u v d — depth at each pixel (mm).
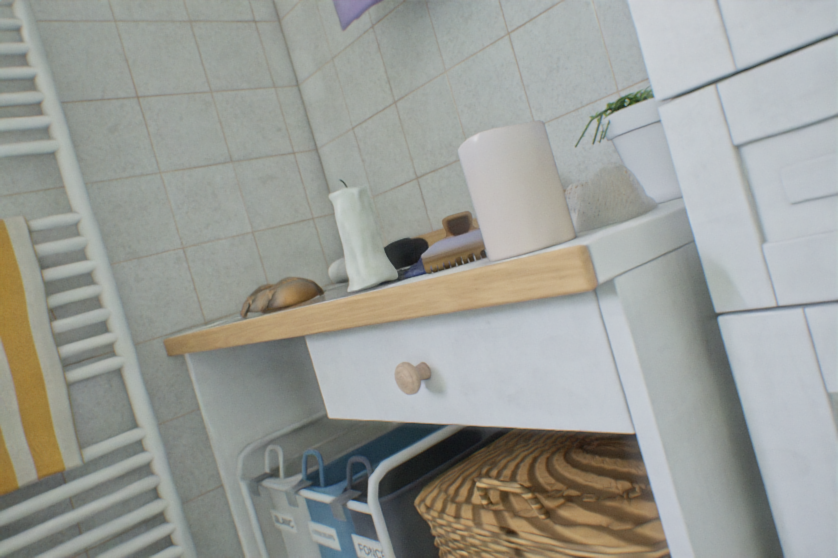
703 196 459
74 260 1133
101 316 1075
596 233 510
